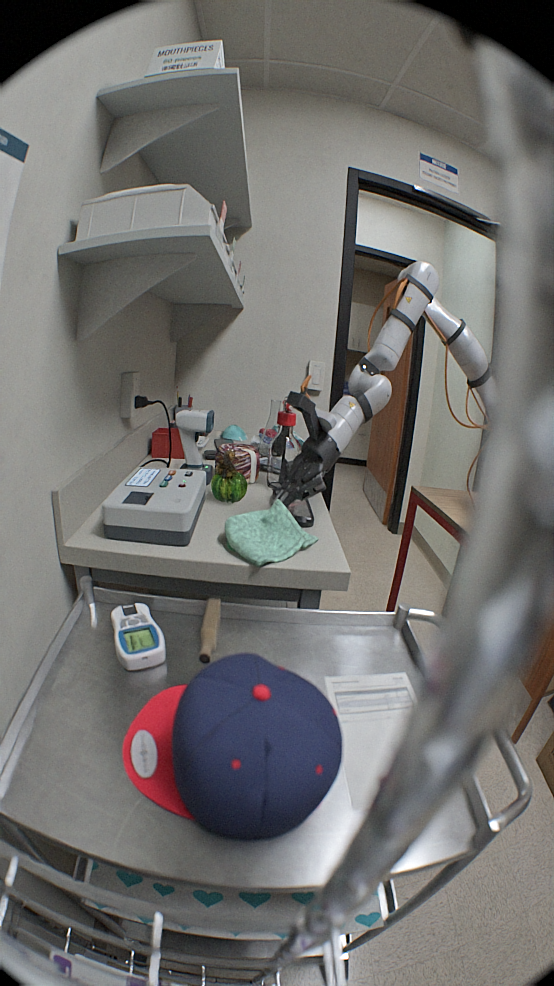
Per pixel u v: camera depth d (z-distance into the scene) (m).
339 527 3.316
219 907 0.441
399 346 0.791
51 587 0.640
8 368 0.421
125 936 0.499
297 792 0.292
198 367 1.595
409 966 0.533
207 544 0.740
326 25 0.530
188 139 0.607
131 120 0.450
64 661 0.486
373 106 1.080
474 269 2.021
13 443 0.473
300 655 0.585
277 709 0.337
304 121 1.148
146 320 1.080
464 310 2.255
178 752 0.315
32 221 0.359
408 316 0.774
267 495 1.013
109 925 0.445
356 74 0.841
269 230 1.383
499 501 0.054
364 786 0.378
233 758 0.299
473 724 0.062
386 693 0.519
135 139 0.475
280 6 0.433
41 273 0.442
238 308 1.511
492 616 0.057
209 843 0.300
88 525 0.749
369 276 4.767
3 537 0.464
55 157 0.333
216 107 0.461
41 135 0.264
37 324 0.477
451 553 2.535
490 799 1.073
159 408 1.411
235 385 1.633
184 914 0.141
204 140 0.621
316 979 0.536
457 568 0.067
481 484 0.059
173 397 1.633
